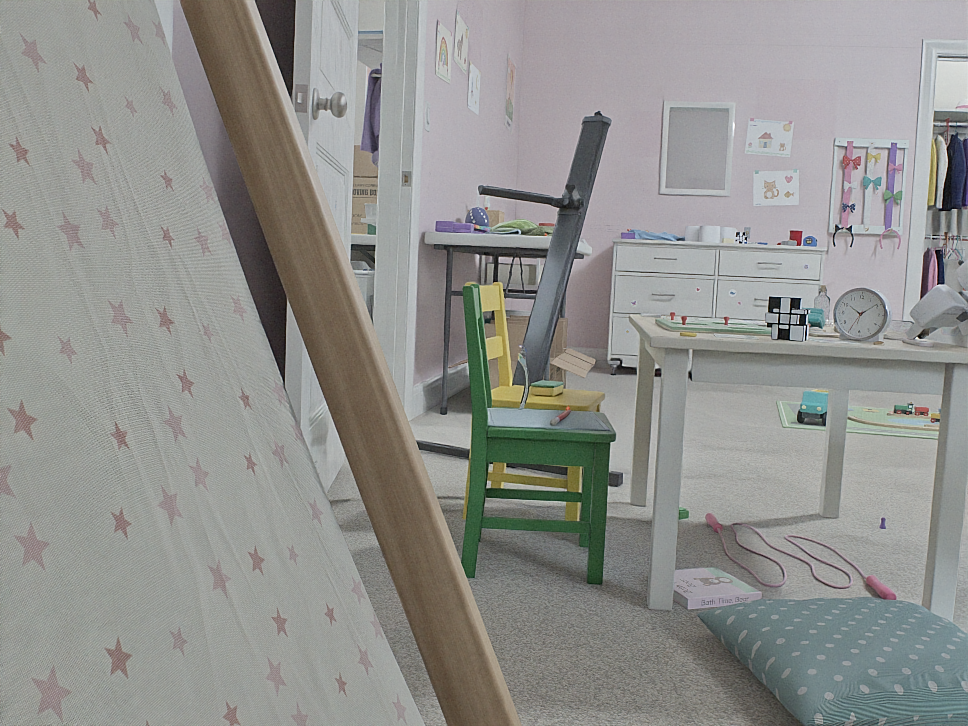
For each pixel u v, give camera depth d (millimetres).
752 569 2008
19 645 264
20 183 338
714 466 3106
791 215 5962
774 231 5988
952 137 6212
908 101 5781
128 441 350
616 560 2036
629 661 1501
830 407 2463
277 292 2413
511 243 3729
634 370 6156
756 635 1428
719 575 1893
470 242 3757
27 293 322
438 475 2797
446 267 3912
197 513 378
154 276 411
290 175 535
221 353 447
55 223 351
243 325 480
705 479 2898
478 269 5102
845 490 2820
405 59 3582
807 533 2316
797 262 5552
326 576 468
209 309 450
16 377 302
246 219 2204
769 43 5894
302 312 541
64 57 394
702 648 1565
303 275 539
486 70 4988
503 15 5391
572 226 3161
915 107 5777
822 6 5820
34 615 273
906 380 1669
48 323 328
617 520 2370
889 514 2541
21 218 332
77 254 359
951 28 5700
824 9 5819
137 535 335
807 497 2708
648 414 2506
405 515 540
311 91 1940
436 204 4062
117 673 298
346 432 542
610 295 6201
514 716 549
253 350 481
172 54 1822
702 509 2519
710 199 6039
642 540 2199
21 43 365
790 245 5592
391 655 503
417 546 541
